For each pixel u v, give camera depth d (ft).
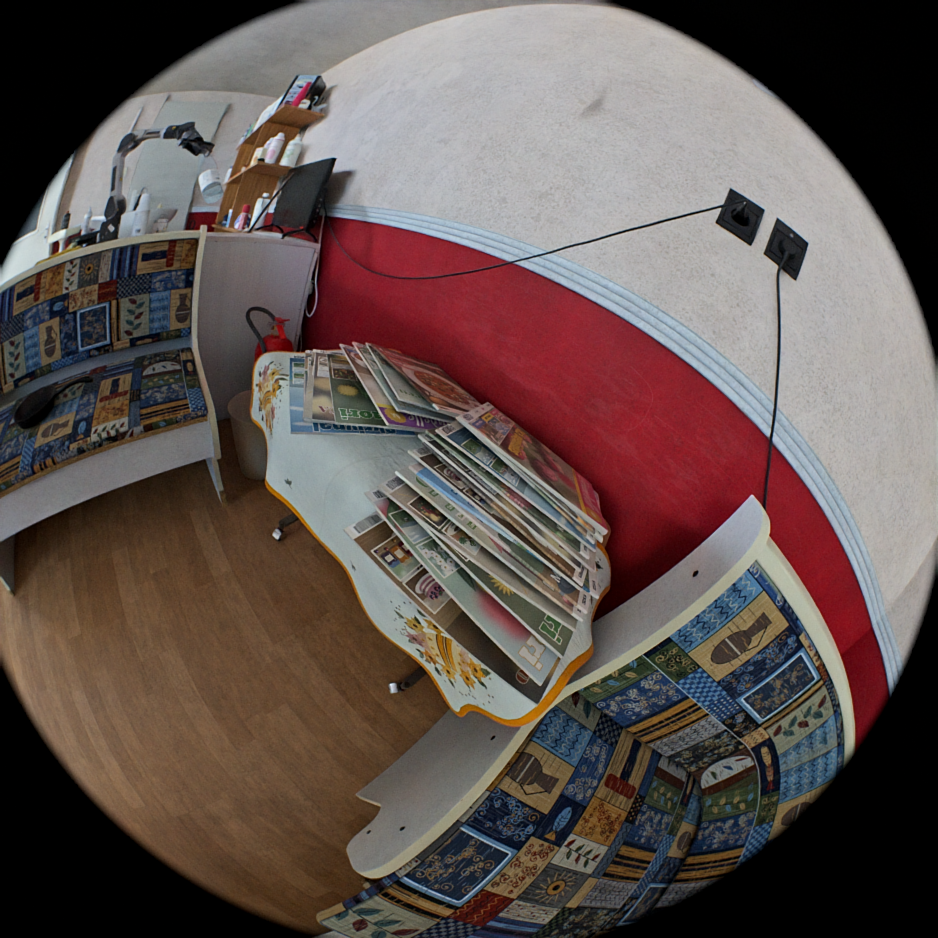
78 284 0.702
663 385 1.460
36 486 0.567
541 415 2.034
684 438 1.457
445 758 1.175
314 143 2.592
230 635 1.786
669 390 1.444
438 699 2.127
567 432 1.948
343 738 1.573
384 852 0.436
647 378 1.511
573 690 1.069
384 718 1.835
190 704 1.157
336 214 2.670
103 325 1.189
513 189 1.543
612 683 1.040
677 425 1.467
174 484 2.452
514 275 1.815
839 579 0.700
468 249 1.947
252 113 2.535
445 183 1.817
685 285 1.169
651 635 0.873
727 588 0.757
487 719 1.367
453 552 1.013
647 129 0.749
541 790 0.735
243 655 1.725
